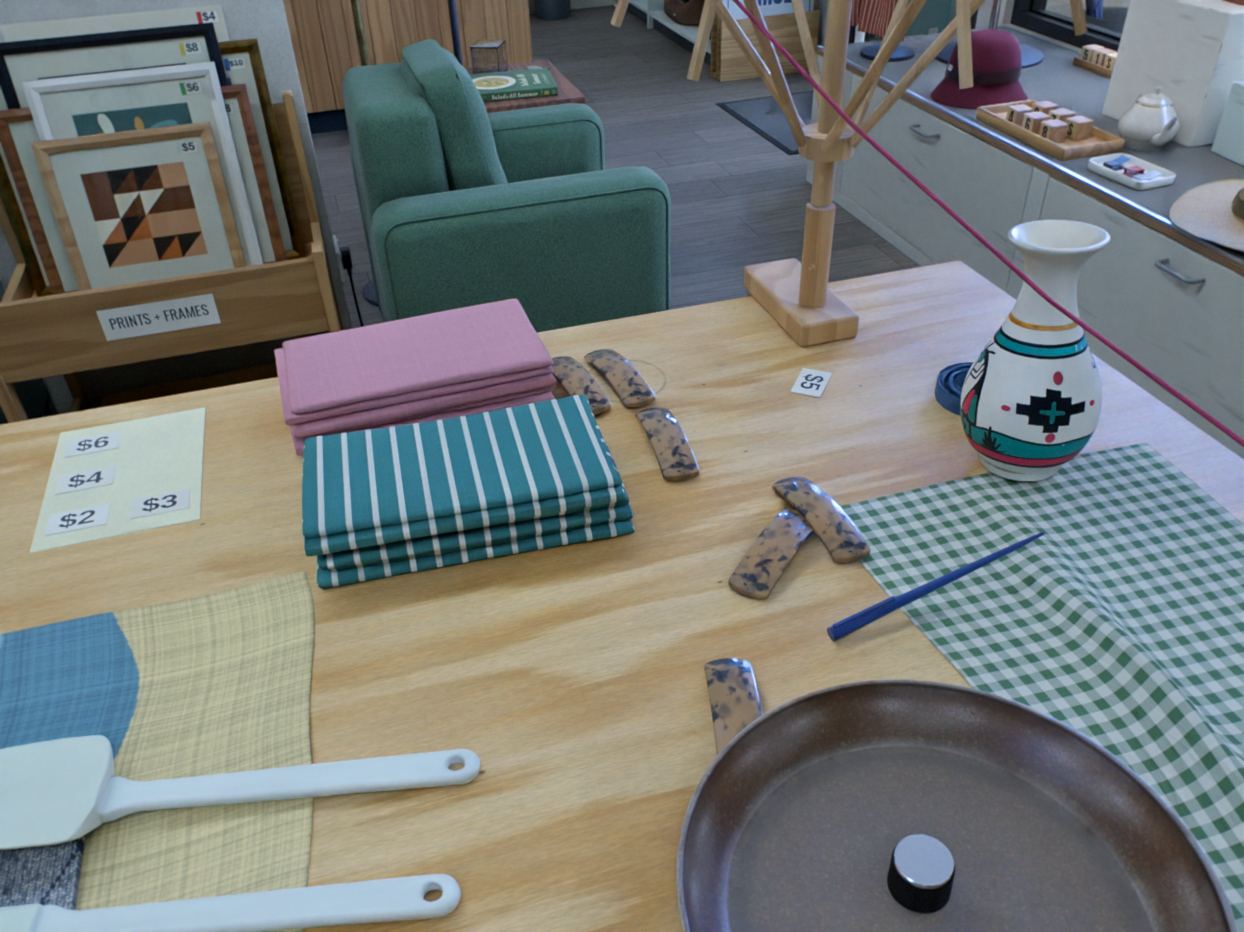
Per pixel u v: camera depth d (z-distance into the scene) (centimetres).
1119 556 58.0
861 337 80.0
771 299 82.4
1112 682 49.9
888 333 80.3
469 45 412.4
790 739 46.4
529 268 195.7
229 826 45.4
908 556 58.6
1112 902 40.2
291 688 51.9
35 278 204.4
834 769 46.2
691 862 40.8
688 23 511.7
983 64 267.5
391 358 70.8
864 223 324.2
